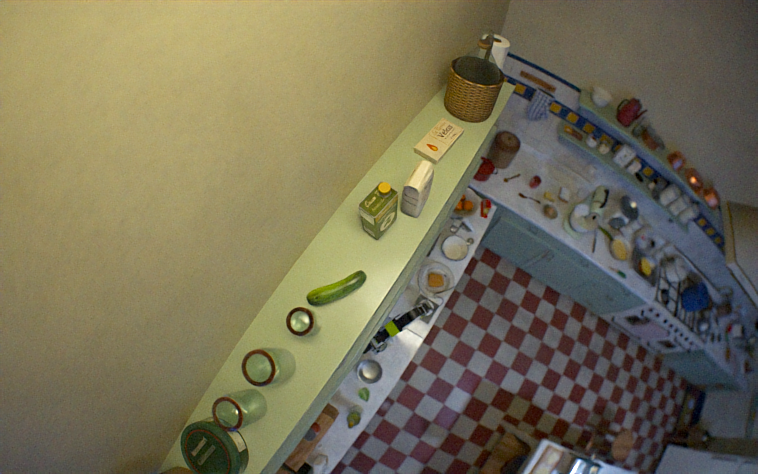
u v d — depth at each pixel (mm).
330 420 1189
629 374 2064
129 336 297
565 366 2184
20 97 64
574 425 1928
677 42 662
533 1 1074
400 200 806
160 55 181
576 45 1139
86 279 203
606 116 1226
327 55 406
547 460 1209
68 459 152
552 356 2235
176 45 190
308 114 462
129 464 329
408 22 539
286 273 720
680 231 1473
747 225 767
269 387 601
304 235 704
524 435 1569
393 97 713
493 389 2150
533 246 2074
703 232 1279
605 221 1779
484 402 2108
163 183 272
